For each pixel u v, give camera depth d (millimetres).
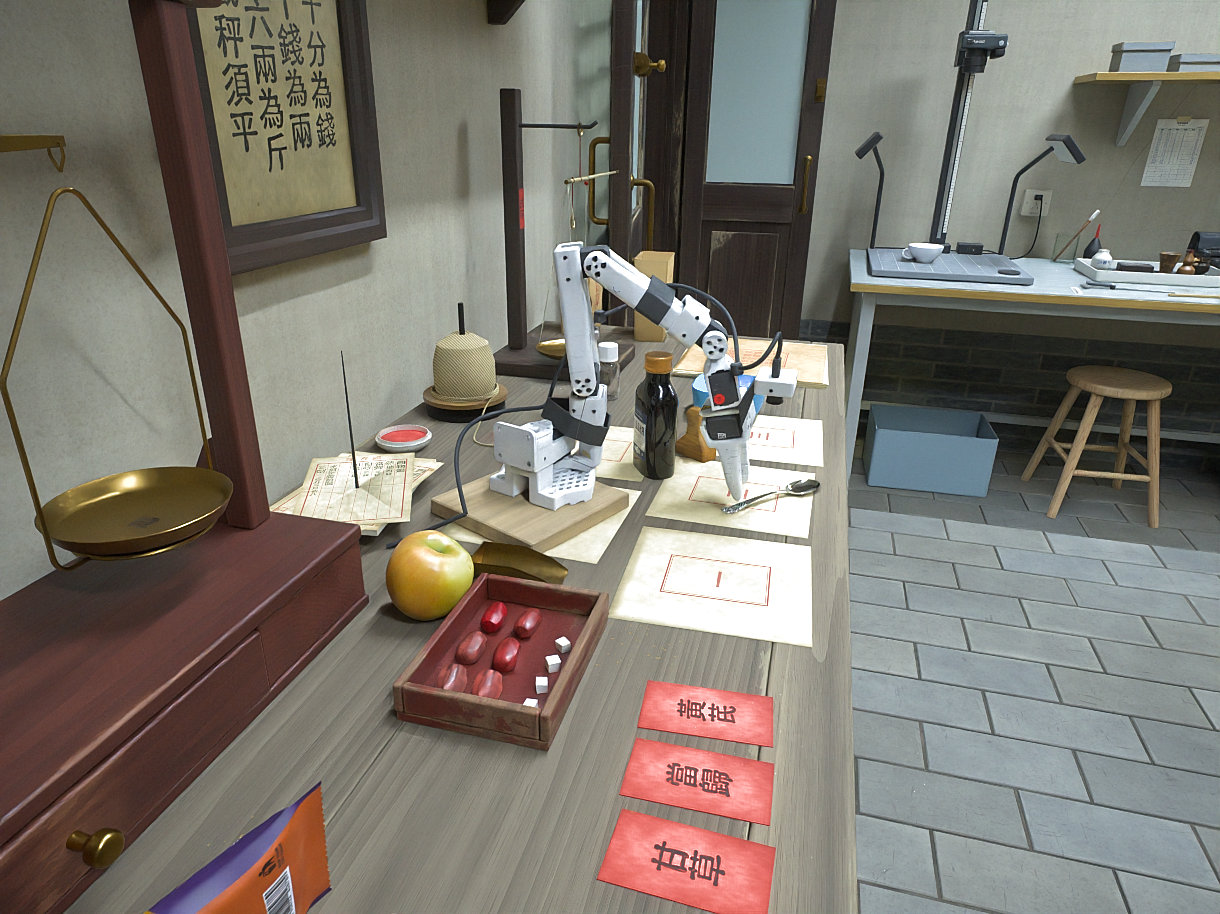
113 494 564
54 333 589
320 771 498
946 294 2352
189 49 513
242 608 528
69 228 591
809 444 1018
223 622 514
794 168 2781
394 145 1009
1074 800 1553
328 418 937
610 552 755
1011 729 1726
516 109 1184
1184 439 2927
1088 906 1340
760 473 931
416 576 608
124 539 514
